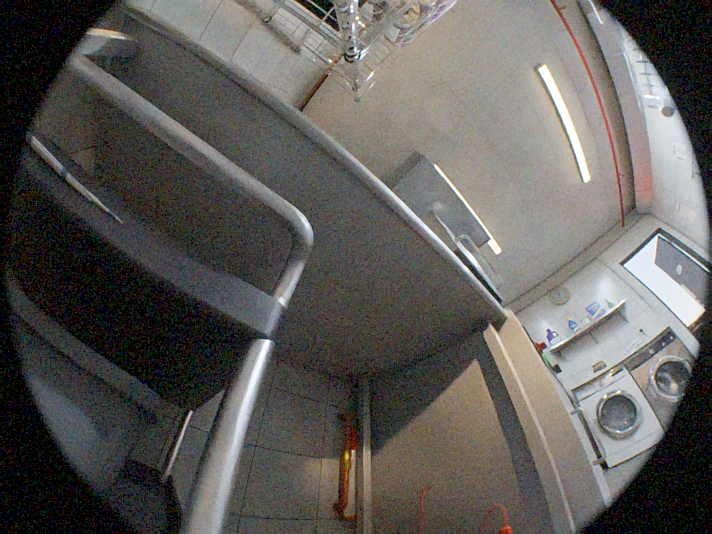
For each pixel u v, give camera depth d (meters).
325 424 0.683
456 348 0.683
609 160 1.659
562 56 1.153
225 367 0.190
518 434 0.383
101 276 0.117
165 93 0.257
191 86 0.257
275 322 0.168
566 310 2.343
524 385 0.446
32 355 0.062
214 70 0.247
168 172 0.346
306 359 0.772
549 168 1.845
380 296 0.546
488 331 0.561
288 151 0.335
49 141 0.078
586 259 2.366
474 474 0.391
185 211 0.401
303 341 0.690
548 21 0.987
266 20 0.476
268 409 0.593
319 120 1.720
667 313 1.187
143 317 0.146
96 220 0.098
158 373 0.240
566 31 0.993
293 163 0.348
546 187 1.979
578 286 2.343
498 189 2.047
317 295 0.548
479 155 1.851
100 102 0.245
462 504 0.354
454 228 1.816
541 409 0.378
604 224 2.187
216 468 0.078
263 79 0.825
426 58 1.378
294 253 0.208
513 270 2.736
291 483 0.469
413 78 1.487
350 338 0.670
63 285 0.131
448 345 0.700
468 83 1.469
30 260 0.111
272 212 0.180
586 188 1.919
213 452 0.084
